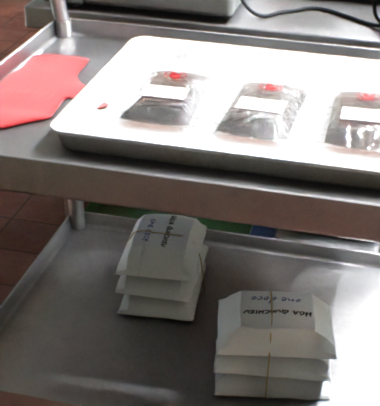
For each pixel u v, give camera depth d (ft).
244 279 4.298
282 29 4.081
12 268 7.266
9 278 7.139
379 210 2.632
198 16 4.215
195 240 4.036
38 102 3.386
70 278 4.263
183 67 3.777
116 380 3.632
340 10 4.363
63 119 3.086
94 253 4.462
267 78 3.693
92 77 3.664
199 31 3.977
